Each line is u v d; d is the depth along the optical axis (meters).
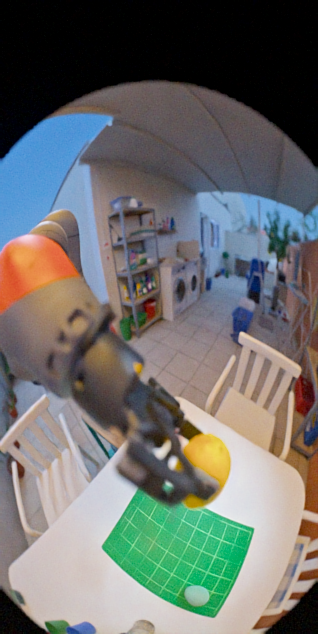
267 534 0.235
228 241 5.465
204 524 0.331
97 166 0.983
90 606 0.131
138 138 0.669
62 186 1.383
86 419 0.792
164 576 0.237
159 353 2.180
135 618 0.126
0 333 0.084
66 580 0.179
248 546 0.237
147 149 0.939
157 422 0.123
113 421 0.113
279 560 0.141
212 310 3.048
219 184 1.941
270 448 1.027
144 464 0.082
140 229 1.803
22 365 0.120
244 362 0.859
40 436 0.655
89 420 0.787
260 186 1.233
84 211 1.485
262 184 1.116
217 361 1.923
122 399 0.111
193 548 0.287
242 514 0.318
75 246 0.343
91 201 1.300
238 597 0.122
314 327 0.923
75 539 0.303
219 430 0.541
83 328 0.106
